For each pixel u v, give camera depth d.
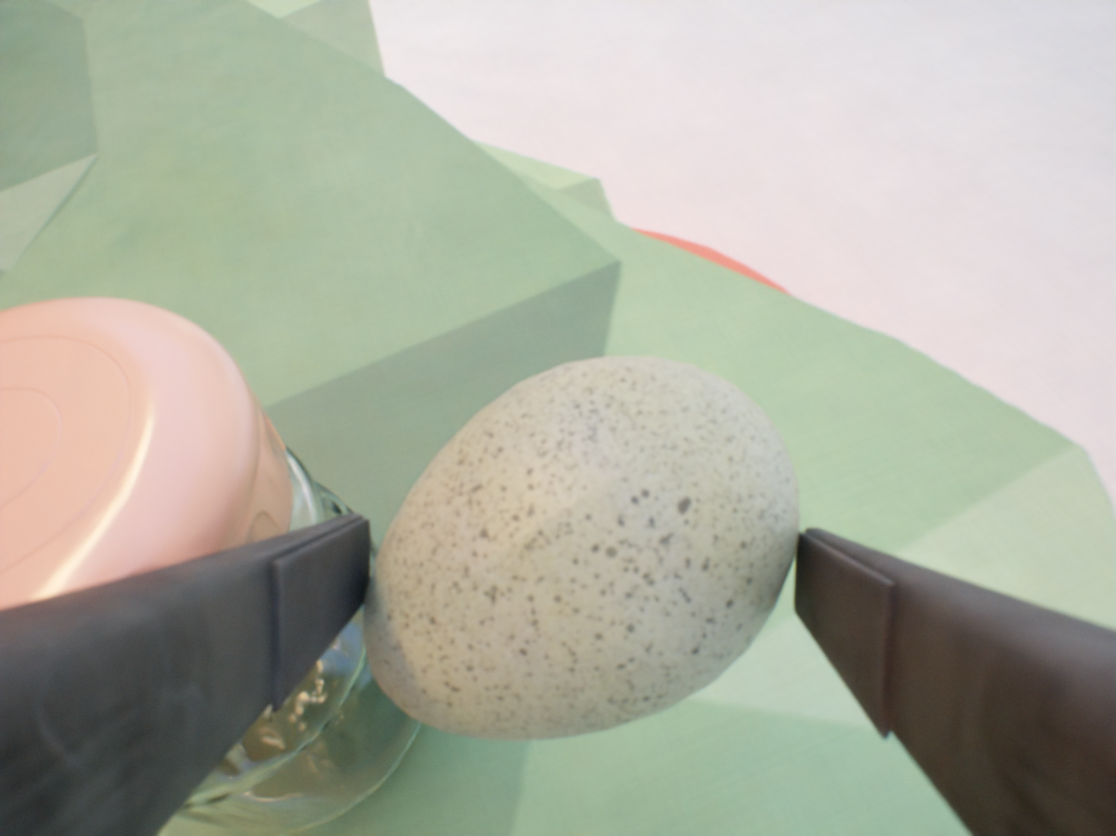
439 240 0.364
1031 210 0.344
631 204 0.367
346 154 0.406
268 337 0.338
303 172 0.401
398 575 0.114
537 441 0.109
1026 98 0.388
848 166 0.370
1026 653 0.065
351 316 0.341
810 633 0.120
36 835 0.054
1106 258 0.325
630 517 0.102
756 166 0.375
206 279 0.362
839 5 0.448
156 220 0.388
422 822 0.226
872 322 0.316
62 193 0.407
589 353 0.319
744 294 0.330
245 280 0.359
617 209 0.366
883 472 0.277
